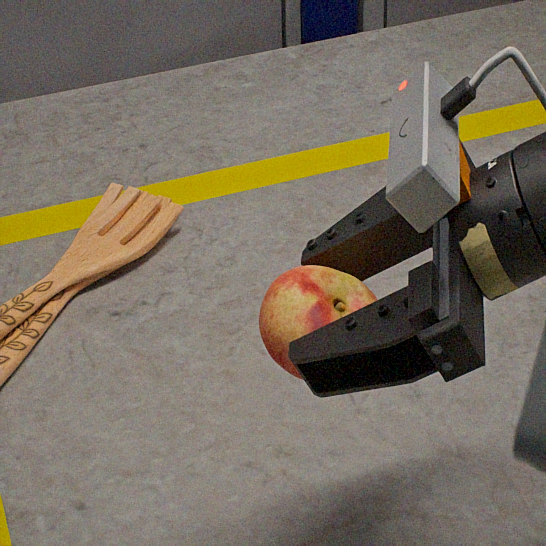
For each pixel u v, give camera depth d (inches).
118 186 41.61
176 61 65.56
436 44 49.19
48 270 39.38
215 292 38.36
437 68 47.83
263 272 39.01
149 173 43.18
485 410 34.32
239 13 68.64
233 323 37.27
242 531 31.43
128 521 31.77
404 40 49.49
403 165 24.56
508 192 25.37
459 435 33.65
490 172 25.82
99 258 38.62
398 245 28.48
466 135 44.36
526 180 25.22
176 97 46.80
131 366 36.01
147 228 39.74
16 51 56.51
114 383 35.51
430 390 34.95
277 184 42.48
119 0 60.86
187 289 38.50
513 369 35.48
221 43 68.14
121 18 61.33
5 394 35.30
